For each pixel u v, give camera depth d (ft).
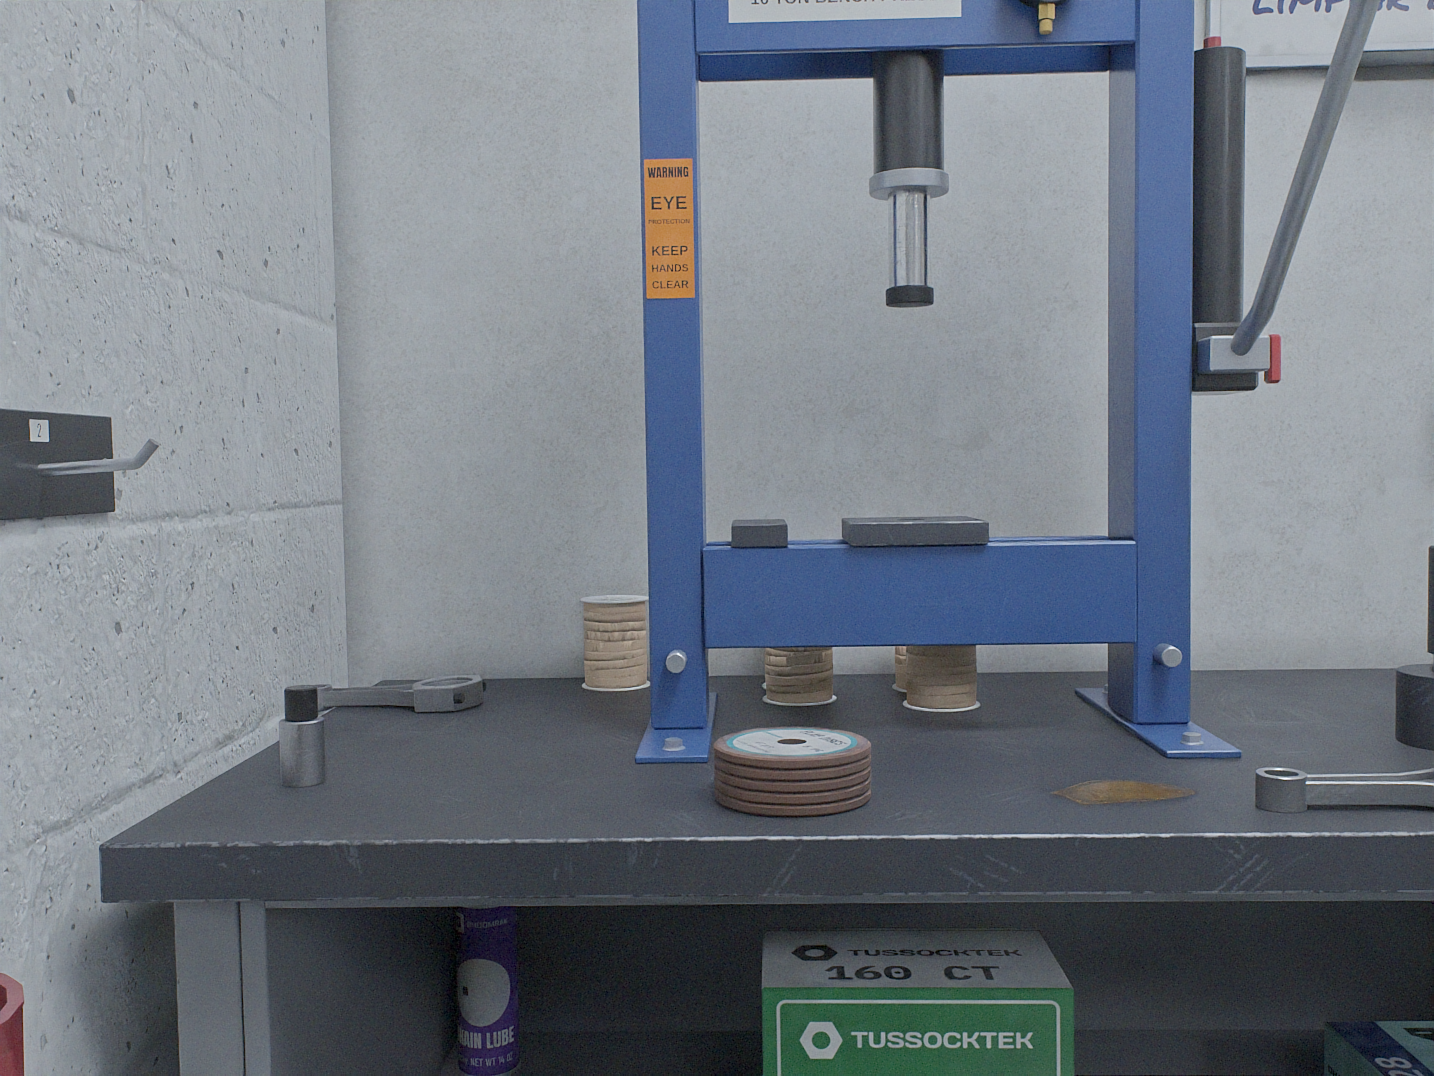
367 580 4.988
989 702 4.319
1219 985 4.809
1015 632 3.782
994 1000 3.248
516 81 4.870
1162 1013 4.819
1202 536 4.904
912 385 4.898
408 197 4.903
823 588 3.788
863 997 3.261
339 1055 3.481
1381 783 2.929
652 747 3.616
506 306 4.917
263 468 4.178
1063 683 4.665
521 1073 4.544
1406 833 2.768
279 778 3.411
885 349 4.893
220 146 3.881
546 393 4.932
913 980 3.302
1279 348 3.868
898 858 2.794
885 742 3.725
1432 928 4.778
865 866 2.797
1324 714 4.037
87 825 3.053
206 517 3.737
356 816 3.022
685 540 3.816
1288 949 4.795
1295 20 4.762
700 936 4.844
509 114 4.877
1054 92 4.826
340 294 4.929
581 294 4.908
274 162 4.321
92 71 3.133
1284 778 2.924
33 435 2.809
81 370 3.055
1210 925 4.797
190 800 3.199
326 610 4.772
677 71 3.741
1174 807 2.987
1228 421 4.878
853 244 4.874
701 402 3.836
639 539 4.955
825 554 3.782
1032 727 3.904
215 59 3.857
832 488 4.927
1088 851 2.784
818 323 4.893
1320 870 2.774
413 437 4.953
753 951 4.843
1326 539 4.894
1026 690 4.534
